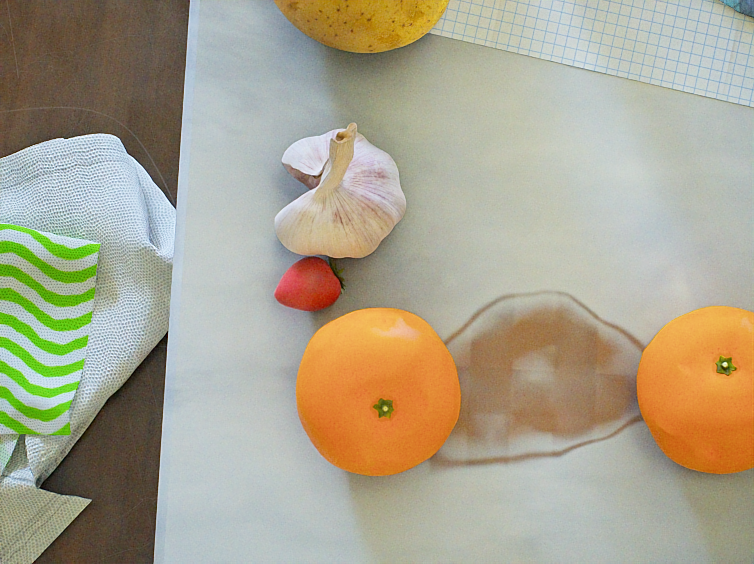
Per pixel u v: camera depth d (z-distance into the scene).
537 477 0.789
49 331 1.044
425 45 0.813
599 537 0.786
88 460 1.050
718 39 0.812
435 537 0.786
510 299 0.799
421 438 0.752
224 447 0.792
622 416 0.792
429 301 0.799
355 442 0.747
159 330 1.040
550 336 0.796
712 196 0.804
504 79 0.810
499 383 0.794
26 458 1.039
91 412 1.037
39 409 1.025
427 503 0.788
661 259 0.800
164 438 0.796
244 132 0.808
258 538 0.787
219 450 0.791
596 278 0.800
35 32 1.081
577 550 0.785
